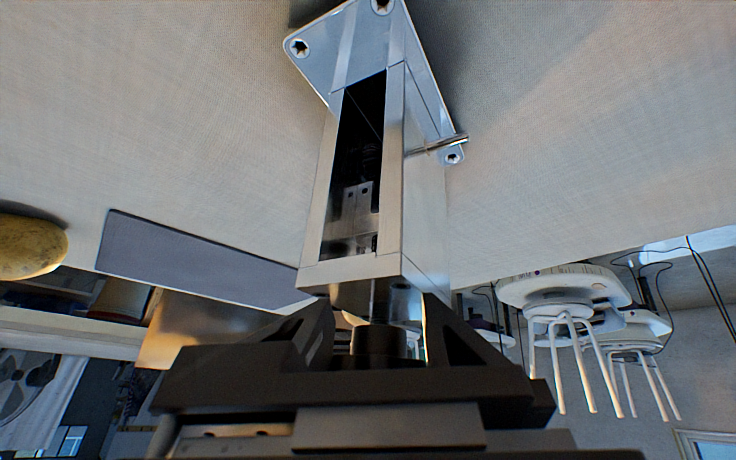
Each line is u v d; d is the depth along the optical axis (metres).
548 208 0.298
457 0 0.150
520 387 0.068
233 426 0.079
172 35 0.174
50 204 0.350
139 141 0.251
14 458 9.101
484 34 0.163
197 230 0.385
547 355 3.810
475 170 0.257
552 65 0.175
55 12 0.167
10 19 0.171
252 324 1.105
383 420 0.068
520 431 0.068
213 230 0.382
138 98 0.213
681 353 2.969
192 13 0.163
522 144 0.229
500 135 0.222
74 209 0.357
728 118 0.199
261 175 0.280
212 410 0.073
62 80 0.204
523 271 0.435
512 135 0.222
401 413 0.068
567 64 0.174
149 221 0.368
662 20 0.152
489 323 2.955
